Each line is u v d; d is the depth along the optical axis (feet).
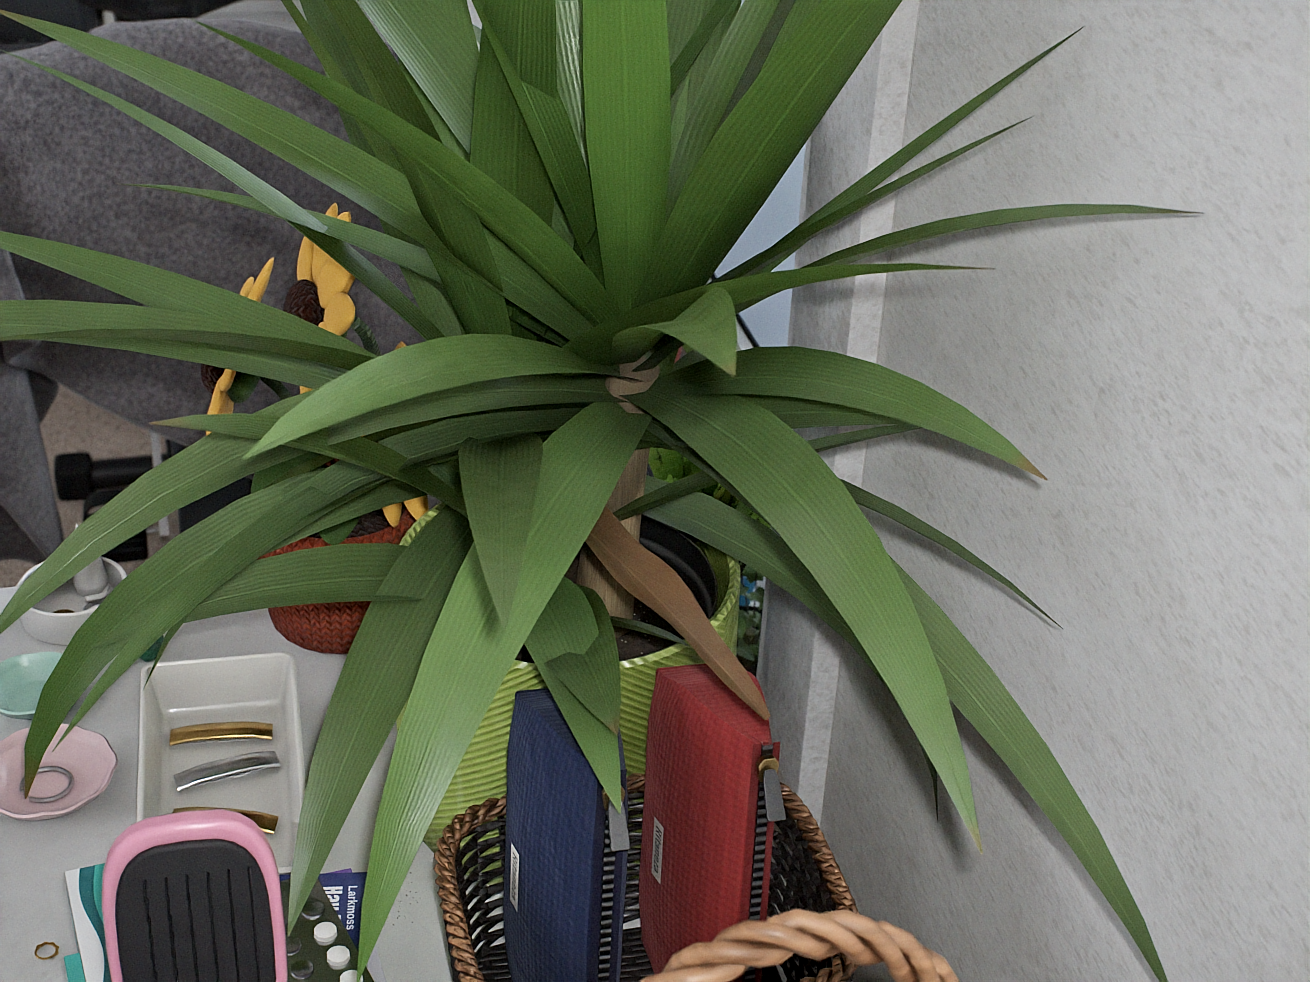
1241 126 2.482
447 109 3.319
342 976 3.185
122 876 2.655
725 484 3.122
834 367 3.027
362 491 3.139
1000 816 3.466
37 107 6.132
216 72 6.369
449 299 3.591
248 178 3.419
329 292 3.723
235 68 6.376
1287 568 2.479
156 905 2.682
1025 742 2.813
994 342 3.291
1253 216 2.475
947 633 2.912
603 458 3.170
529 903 3.217
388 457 3.134
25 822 3.781
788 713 4.441
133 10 8.524
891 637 2.680
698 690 3.206
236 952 2.716
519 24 3.029
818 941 2.160
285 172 6.474
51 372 6.642
